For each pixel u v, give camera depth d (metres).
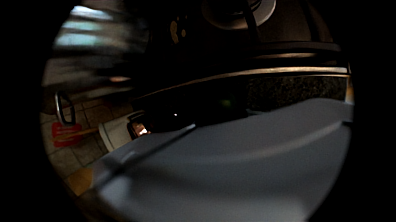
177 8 0.078
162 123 0.185
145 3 0.097
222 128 0.052
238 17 0.075
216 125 0.060
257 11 0.058
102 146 0.201
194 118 0.165
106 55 0.065
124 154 0.051
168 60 0.118
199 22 0.106
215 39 0.107
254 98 0.101
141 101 0.269
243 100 0.110
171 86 0.160
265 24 0.064
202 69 0.135
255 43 0.055
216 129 0.054
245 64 0.099
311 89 0.053
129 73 0.113
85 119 0.158
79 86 0.053
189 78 0.153
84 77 0.054
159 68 0.185
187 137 0.056
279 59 0.073
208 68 0.129
